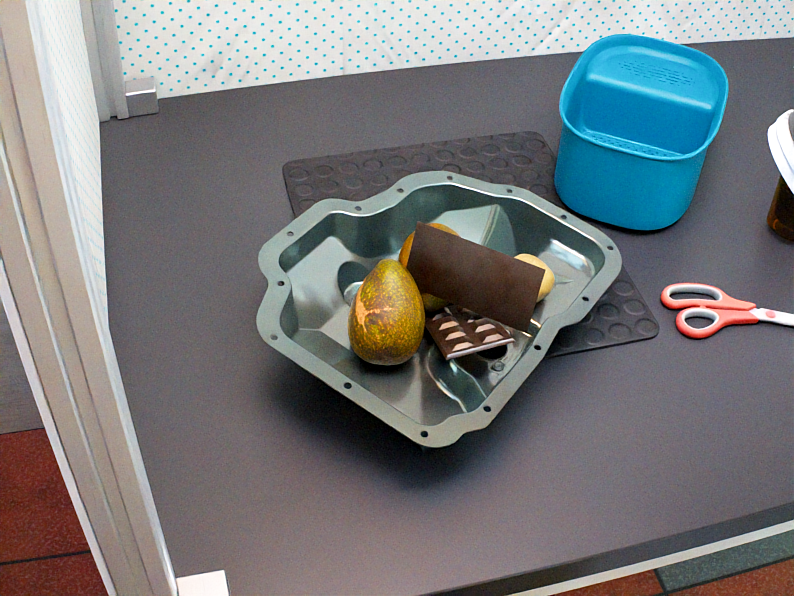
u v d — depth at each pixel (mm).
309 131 1256
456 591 798
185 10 1230
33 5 394
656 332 1009
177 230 1108
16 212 448
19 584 1633
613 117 1246
